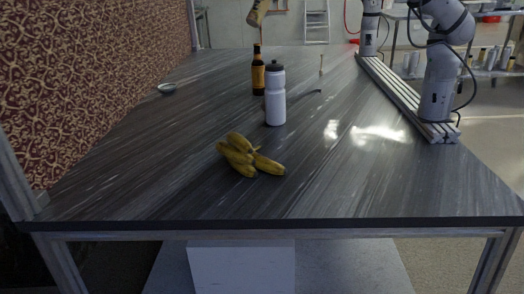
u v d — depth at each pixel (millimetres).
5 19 758
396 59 5316
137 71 1458
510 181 2278
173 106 1405
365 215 742
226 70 1884
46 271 1395
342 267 1404
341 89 1509
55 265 869
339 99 1397
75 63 1015
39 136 856
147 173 938
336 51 2192
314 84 1591
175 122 1252
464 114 3303
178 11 2079
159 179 907
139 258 1796
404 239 1840
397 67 4127
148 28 1592
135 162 996
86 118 1066
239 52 2288
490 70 3846
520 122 3089
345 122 1188
